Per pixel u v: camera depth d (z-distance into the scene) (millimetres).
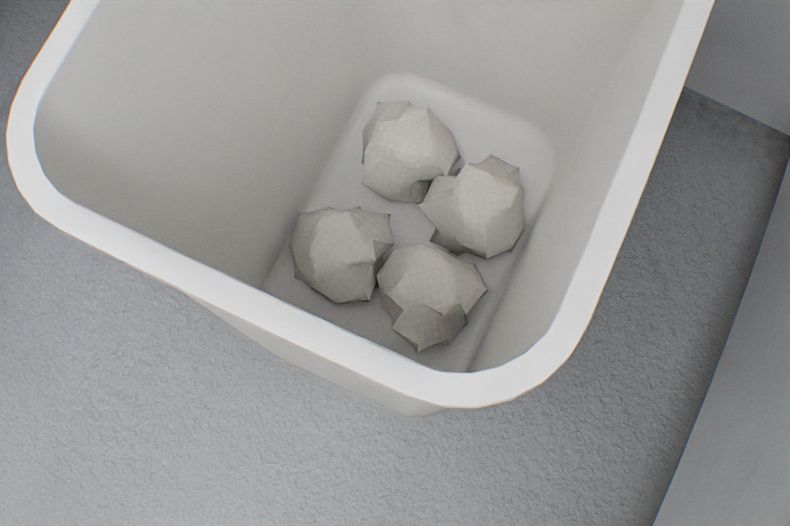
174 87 375
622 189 282
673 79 292
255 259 546
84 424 564
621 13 455
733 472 358
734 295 581
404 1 541
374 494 553
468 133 605
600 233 279
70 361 574
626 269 586
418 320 542
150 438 562
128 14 321
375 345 272
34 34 633
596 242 278
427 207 568
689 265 586
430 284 535
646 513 547
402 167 562
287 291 580
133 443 561
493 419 563
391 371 270
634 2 439
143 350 576
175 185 412
